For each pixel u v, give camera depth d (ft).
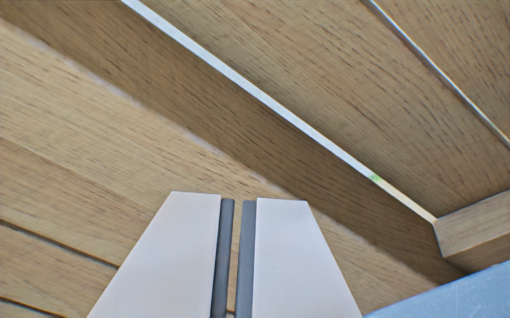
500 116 2.906
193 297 0.413
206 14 2.268
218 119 2.321
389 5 2.359
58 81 1.918
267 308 0.411
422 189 3.225
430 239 3.334
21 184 2.365
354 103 2.704
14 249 2.642
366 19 2.390
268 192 2.457
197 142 2.202
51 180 2.374
